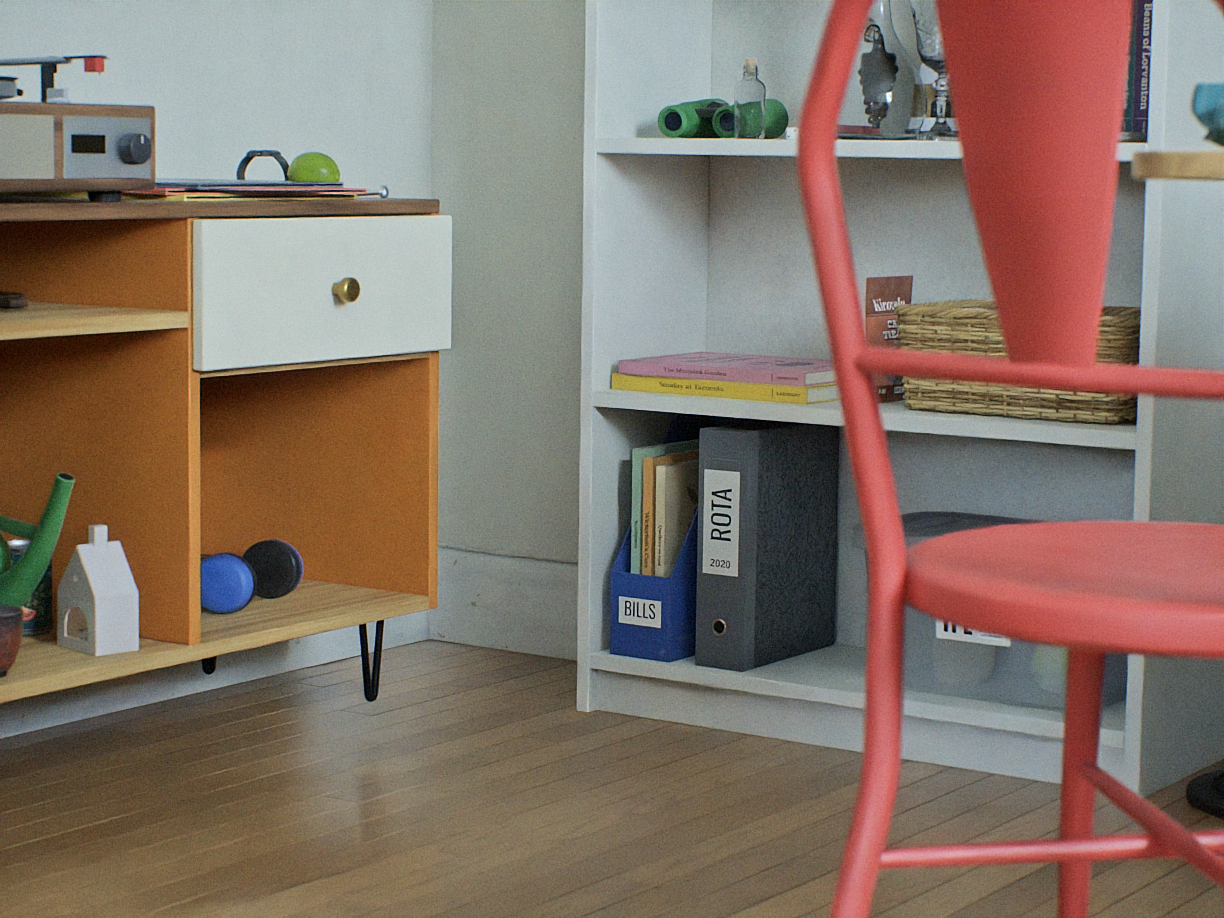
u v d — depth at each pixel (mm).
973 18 1683
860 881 1866
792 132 3292
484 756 3227
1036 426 3080
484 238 3877
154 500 2983
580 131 3762
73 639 2936
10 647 2770
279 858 2750
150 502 2987
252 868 2711
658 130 3517
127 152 2812
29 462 3094
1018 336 1723
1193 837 1852
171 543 2974
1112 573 1854
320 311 3081
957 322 3168
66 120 2755
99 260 3000
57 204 2752
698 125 3417
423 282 3237
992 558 1911
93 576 2908
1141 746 3044
